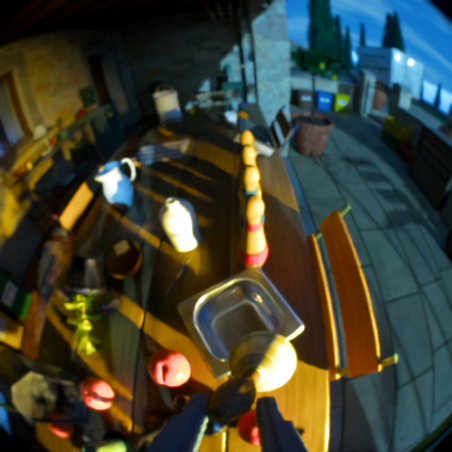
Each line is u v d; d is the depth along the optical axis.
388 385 0.610
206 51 3.267
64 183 1.948
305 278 0.457
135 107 4.067
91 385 0.243
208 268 0.508
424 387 0.449
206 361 0.270
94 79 2.743
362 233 1.410
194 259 0.530
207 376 0.328
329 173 1.983
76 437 0.150
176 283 0.486
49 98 1.494
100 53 2.362
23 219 1.445
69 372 0.299
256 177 0.405
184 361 0.313
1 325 0.685
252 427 0.200
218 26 2.741
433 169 1.370
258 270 0.375
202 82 3.516
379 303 1.006
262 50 1.314
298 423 0.230
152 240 0.589
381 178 1.870
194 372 0.335
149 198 0.732
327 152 2.296
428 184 1.516
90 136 2.090
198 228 0.547
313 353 0.334
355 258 0.389
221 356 0.312
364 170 1.988
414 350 0.690
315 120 2.053
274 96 1.695
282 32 1.132
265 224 0.585
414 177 1.787
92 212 0.730
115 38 2.403
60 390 0.242
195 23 2.650
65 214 0.646
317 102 3.578
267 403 0.076
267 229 0.572
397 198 1.628
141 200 0.731
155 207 0.691
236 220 0.608
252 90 3.787
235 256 0.524
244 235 0.396
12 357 0.136
